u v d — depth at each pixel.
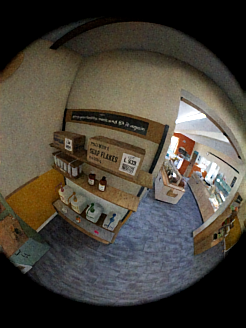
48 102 0.609
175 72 0.323
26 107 0.358
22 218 0.424
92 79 0.653
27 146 0.578
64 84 0.638
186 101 0.655
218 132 1.068
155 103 0.583
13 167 0.407
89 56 0.461
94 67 0.564
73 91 0.782
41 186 0.914
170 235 1.227
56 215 1.295
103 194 0.848
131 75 0.527
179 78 0.346
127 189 0.990
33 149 0.681
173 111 0.546
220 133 0.975
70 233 1.064
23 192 0.563
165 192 2.226
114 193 0.897
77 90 0.762
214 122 0.510
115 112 0.709
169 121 0.598
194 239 0.762
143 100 0.611
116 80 0.597
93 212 1.015
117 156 0.619
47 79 0.365
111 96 0.689
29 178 0.679
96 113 0.771
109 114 0.734
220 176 2.007
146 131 0.679
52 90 0.548
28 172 0.657
